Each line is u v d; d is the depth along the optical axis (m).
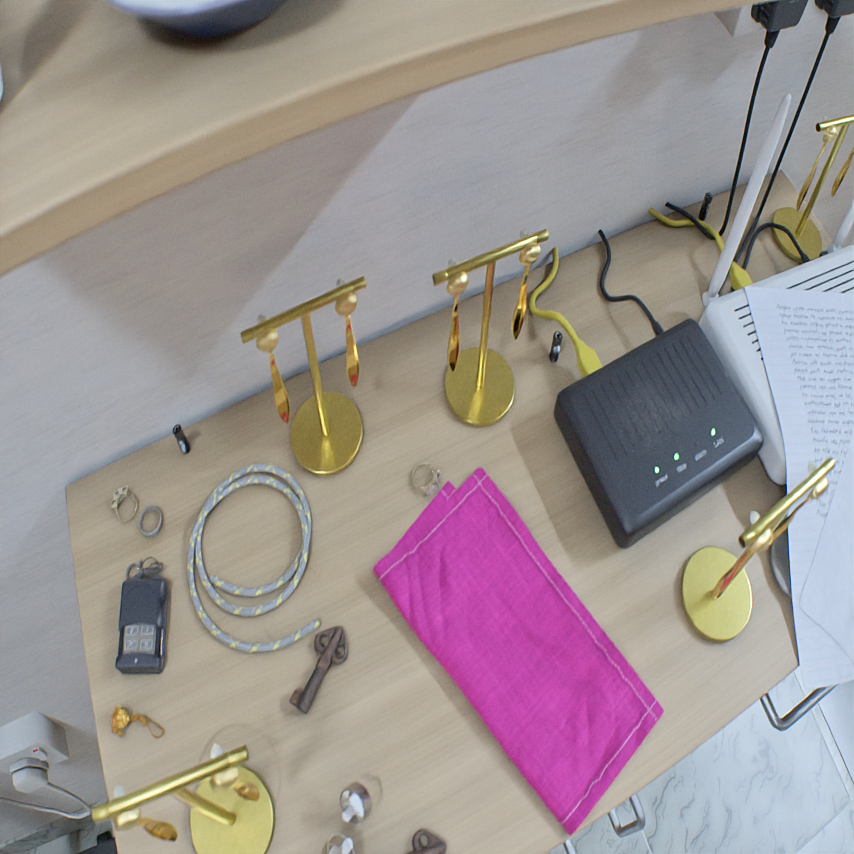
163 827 0.351
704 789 1.203
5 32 0.258
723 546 0.500
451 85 0.444
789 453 0.491
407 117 0.447
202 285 0.466
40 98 0.235
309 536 0.504
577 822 0.414
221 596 0.488
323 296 0.435
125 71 0.238
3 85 0.241
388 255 0.531
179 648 0.471
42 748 0.782
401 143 0.460
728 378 0.525
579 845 1.171
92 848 1.128
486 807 0.427
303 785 0.433
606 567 0.496
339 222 0.485
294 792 0.431
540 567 0.494
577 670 0.462
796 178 0.722
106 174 0.214
